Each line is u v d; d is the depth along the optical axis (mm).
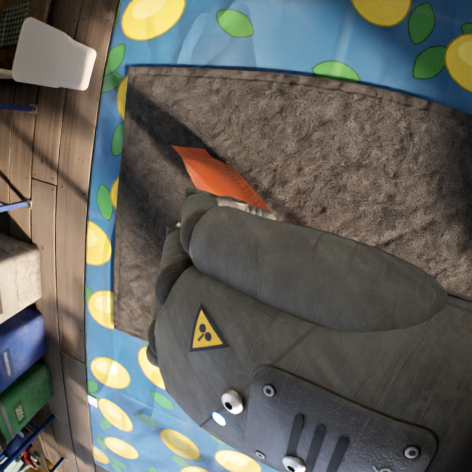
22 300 1363
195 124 290
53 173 1265
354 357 52
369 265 57
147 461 491
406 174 249
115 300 383
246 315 66
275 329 62
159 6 266
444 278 261
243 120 276
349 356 52
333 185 270
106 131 323
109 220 355
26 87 1182
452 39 204
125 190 333
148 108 298
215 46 266
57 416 1878
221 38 262
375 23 220
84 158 1194
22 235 1437
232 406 65
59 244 1369
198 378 74
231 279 70
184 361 76
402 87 231
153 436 458
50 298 1503
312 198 279
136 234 345
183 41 272
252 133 278
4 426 1333
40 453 1824
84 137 1166
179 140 299
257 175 288
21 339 1404
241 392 65
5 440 1335
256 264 65
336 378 52
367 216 269
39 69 798
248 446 69
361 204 268
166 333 81
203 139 291
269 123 270
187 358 75
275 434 60
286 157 275
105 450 523
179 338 77
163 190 320
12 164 1327
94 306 404
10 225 1448
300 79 251
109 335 412
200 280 77
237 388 66
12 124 1262
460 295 54
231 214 74
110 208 349
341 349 54
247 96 269
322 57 243
